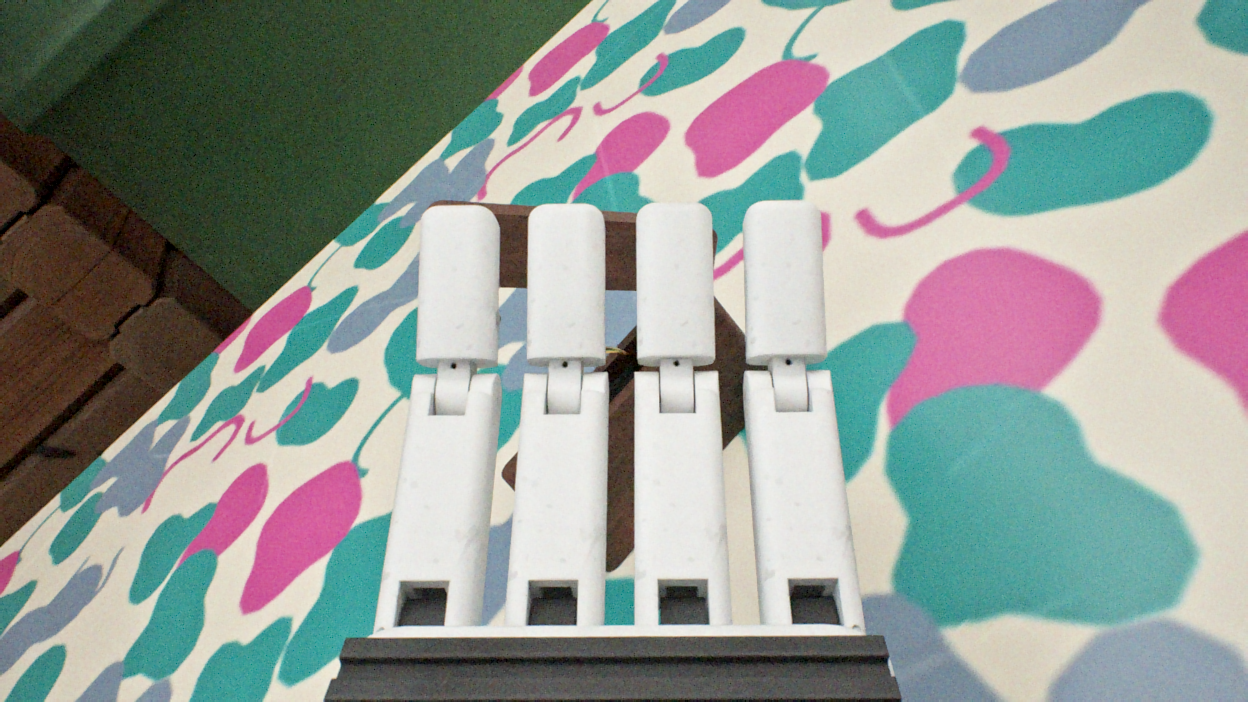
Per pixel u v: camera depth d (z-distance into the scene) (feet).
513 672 0.413
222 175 2.718
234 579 1.309
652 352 0.560
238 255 2.967
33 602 1.749
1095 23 0.960
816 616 0.483
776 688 0.397
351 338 1.656
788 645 0.417
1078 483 0.636
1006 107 0.958
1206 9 0.873
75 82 2.532
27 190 3.731
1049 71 0.954
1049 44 0.984
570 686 0.400
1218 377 0.626
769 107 1.274
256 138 2.634
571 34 2.078
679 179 1.294
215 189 2.760
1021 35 1.026
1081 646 0.565
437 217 0.576
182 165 2.718
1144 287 0.709
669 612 0.488
